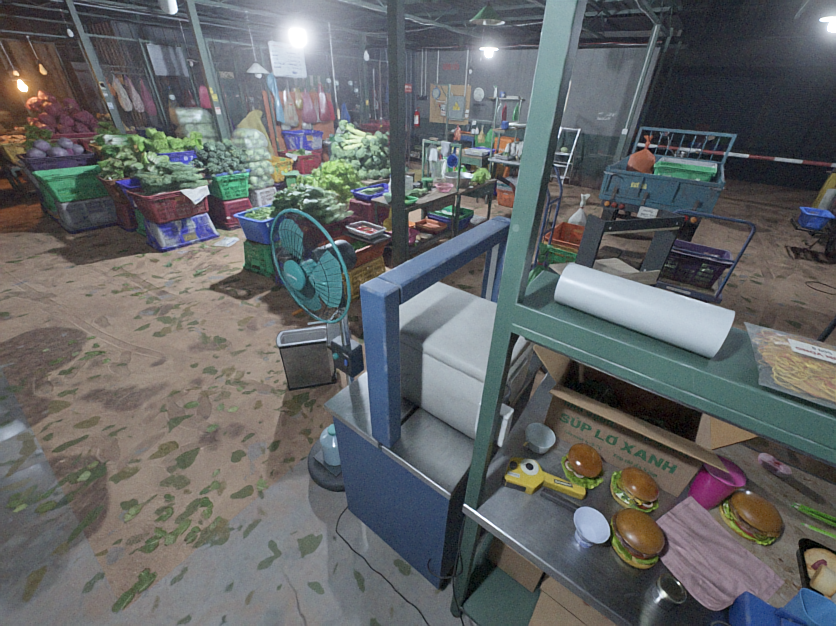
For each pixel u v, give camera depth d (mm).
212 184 4938
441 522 1107
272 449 1969
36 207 5284
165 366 2498
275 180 5748
